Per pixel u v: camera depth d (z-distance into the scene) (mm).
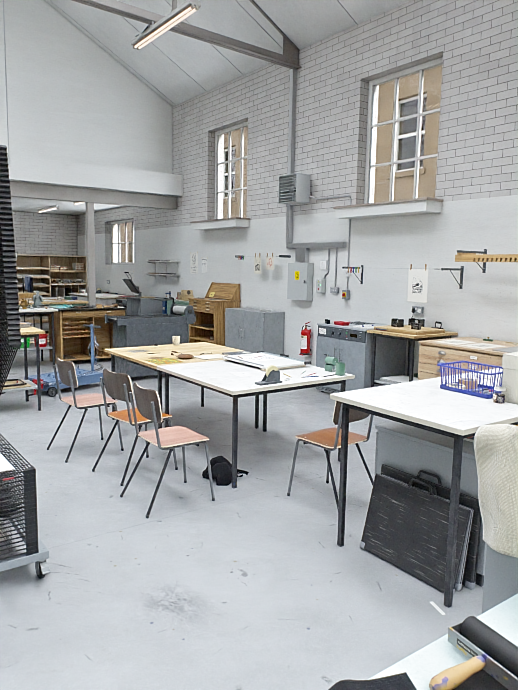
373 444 5388
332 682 2282
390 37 7276
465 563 2982
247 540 3453
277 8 8042
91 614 2696
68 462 4749
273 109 9235
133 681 2268
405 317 7358
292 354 9231
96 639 2517
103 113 11059
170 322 8308
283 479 4457
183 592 2891
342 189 8114
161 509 3869
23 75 10164
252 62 9404
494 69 6188
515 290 6151
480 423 2728
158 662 2379
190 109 11296
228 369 4948
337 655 2442
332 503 4019
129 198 11338
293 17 8075
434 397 3267
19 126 10221
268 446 5270
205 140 10925
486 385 3512
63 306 9520
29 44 10163
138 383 7961
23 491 3051
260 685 2258
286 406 6799
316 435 4083
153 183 11339
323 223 8468
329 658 2422
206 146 10910
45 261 15970
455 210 6678
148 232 13108
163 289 12687
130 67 11118
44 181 10145
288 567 3151
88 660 2383
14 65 10062
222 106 10395
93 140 11008
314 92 8450
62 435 5491
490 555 1379
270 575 3066
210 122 10747
